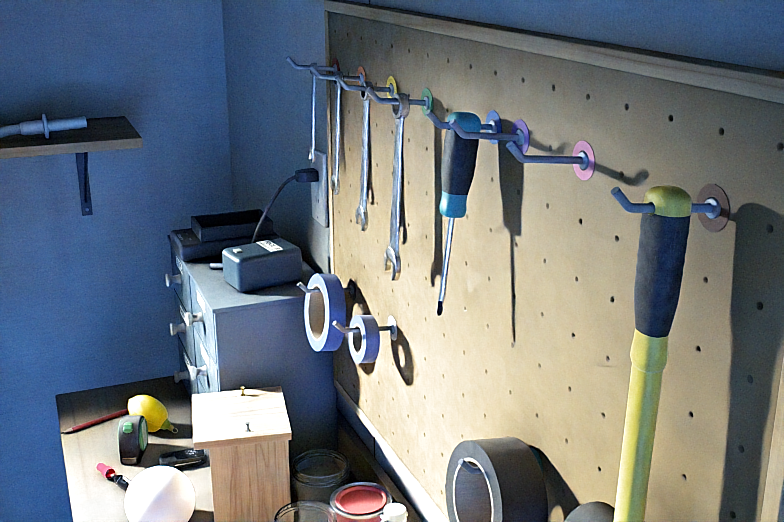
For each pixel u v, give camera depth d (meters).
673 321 0.692
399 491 1.358
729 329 0.637
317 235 1.598
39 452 2.205
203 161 2.147
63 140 1.802
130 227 2.130
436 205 1.063
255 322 1.442
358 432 1.519
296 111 1.623
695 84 0.636
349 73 1.279
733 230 0.622
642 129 0.699
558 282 0.837
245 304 1.425
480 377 1.011
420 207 1.107
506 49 0.872
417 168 1.101
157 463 1.548
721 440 0.659
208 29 2.066
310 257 1.654
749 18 0.618
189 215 2.172
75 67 1.987
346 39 1.273
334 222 1.422
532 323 0.890
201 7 2.047
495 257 0.944
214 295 1.461
